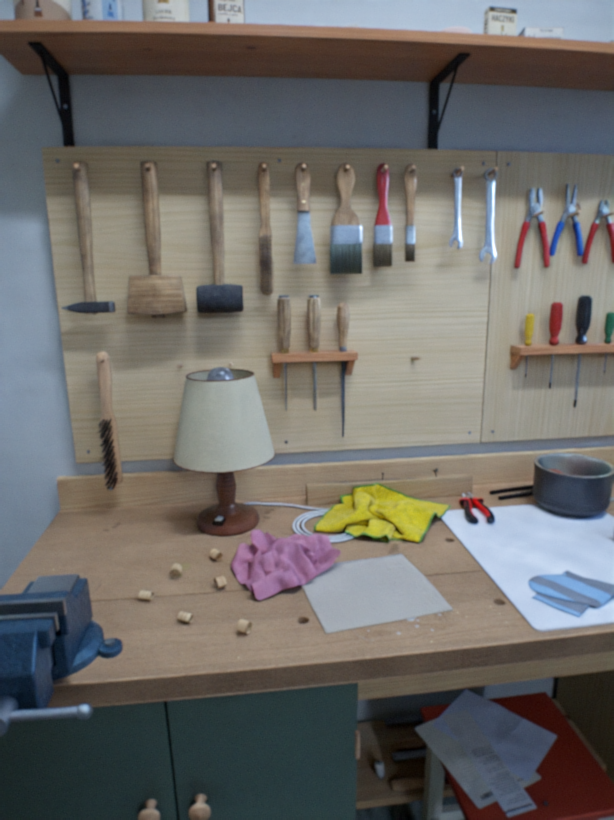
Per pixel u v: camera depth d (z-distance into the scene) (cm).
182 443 108.5
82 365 120.0
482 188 121.6
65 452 126.4
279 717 79.3
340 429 130.8
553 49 99.0
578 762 105.1
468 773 103.5
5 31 87.9
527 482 139.4
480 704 120.5
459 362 130.5
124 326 119.2
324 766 82.5
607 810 95.0
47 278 117.2
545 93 120.6
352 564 101.0
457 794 99.5
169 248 116.6
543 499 119.6
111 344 119.8
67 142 110.7
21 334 119.2
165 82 111.1
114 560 103.8
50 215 112.2
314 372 123.5
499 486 137.1
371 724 150.9
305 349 125.2
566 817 94.1
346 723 81.1
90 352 119.6
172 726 77.5
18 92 108.2
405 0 112.8
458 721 116.0
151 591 93.3
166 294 112.1
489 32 104.0
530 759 106.1
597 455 141.1
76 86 109.2
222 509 116.4
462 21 115.1
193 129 113.8
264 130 115.6
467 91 118.6
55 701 72.2
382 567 99.7
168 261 117.2
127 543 110.5
